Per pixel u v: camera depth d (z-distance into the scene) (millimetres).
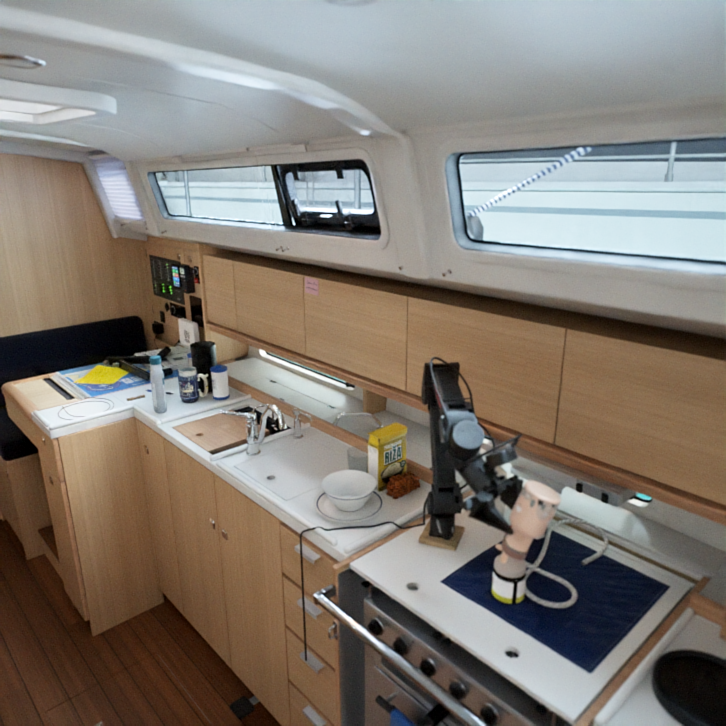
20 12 792
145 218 2829
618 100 877
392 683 1407
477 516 1169
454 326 1700
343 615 1325
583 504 1654
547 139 1050
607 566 1405
